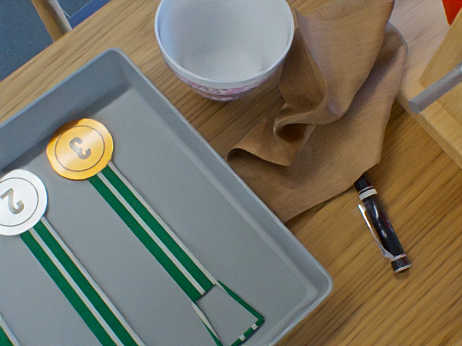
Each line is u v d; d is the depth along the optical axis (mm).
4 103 472
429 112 448
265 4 444
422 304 415
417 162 451
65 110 459
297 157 452
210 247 426
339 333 408
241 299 410
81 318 409
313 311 413
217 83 396
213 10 457
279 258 423
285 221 426
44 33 1375
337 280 421
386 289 418
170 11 437
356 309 414
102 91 469
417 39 471
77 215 435
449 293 417
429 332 408
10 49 1361
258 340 403
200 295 411
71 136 453
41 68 483
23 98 473
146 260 423
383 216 424
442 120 446
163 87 476
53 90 431
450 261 425
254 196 401
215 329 406
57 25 808
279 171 447
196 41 468
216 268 420
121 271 420
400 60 448
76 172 443
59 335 405
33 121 441
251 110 468
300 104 449
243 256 423
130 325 407
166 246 423
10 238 429
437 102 451
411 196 442
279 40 438
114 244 427
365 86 449
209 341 403
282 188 441
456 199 441
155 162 449
